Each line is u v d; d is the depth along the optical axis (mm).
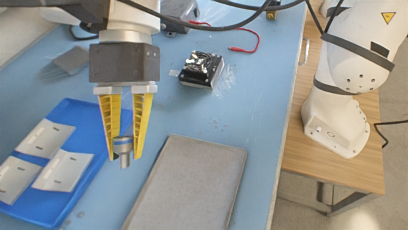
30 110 453
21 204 350
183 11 581
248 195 372
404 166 1192
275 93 504
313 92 572
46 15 266
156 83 507
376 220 1032
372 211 1054
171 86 503
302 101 713
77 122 437
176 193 367
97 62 299
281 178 1130
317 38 904
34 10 568
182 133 435
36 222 330
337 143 618
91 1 249
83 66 523
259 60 564
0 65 520
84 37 579
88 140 416
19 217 330
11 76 502
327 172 579
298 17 682
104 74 299
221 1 309
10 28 528
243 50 575
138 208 351
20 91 479
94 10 252
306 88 746
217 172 390
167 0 609
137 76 299
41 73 511
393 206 1071
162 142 422
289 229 996
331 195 1089
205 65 492
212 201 361
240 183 383
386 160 1208
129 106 467
